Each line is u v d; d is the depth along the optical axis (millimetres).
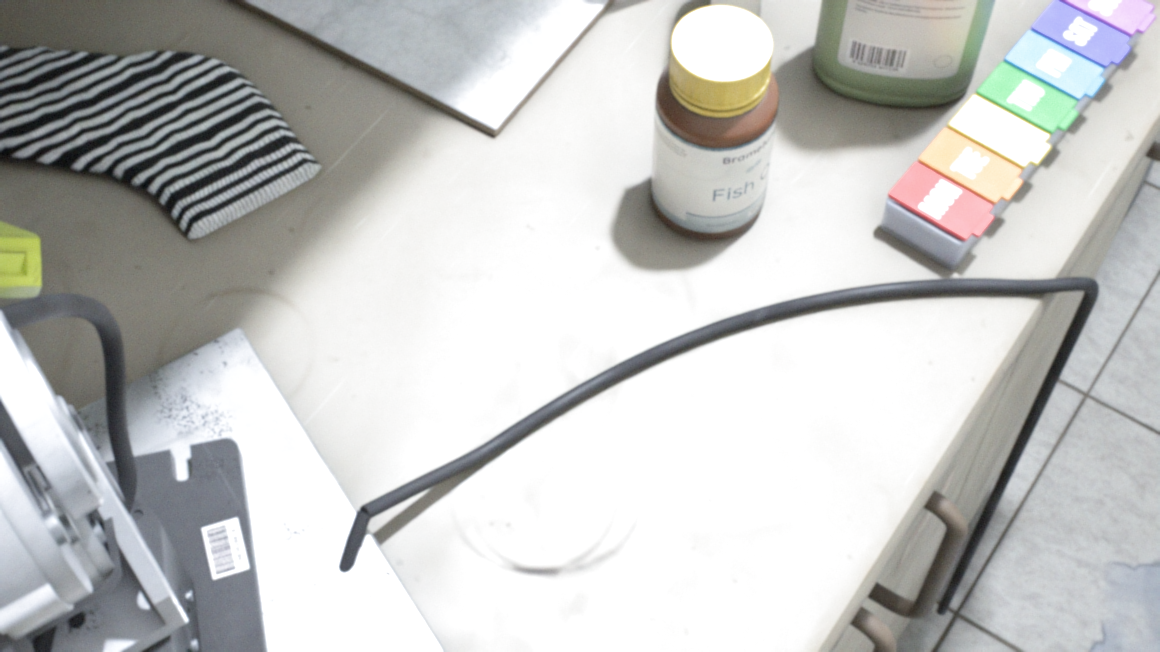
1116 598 1578
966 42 744
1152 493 1639
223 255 743
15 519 296
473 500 673
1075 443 1672
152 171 759
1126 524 1621
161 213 756
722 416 693
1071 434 1678
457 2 817
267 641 623
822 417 692
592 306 724
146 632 547
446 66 794
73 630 548
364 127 783
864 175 762
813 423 690
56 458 312
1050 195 754
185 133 771
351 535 636
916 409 693
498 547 661
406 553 660
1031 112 749
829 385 700
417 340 716
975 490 1336
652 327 718
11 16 826
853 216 749
